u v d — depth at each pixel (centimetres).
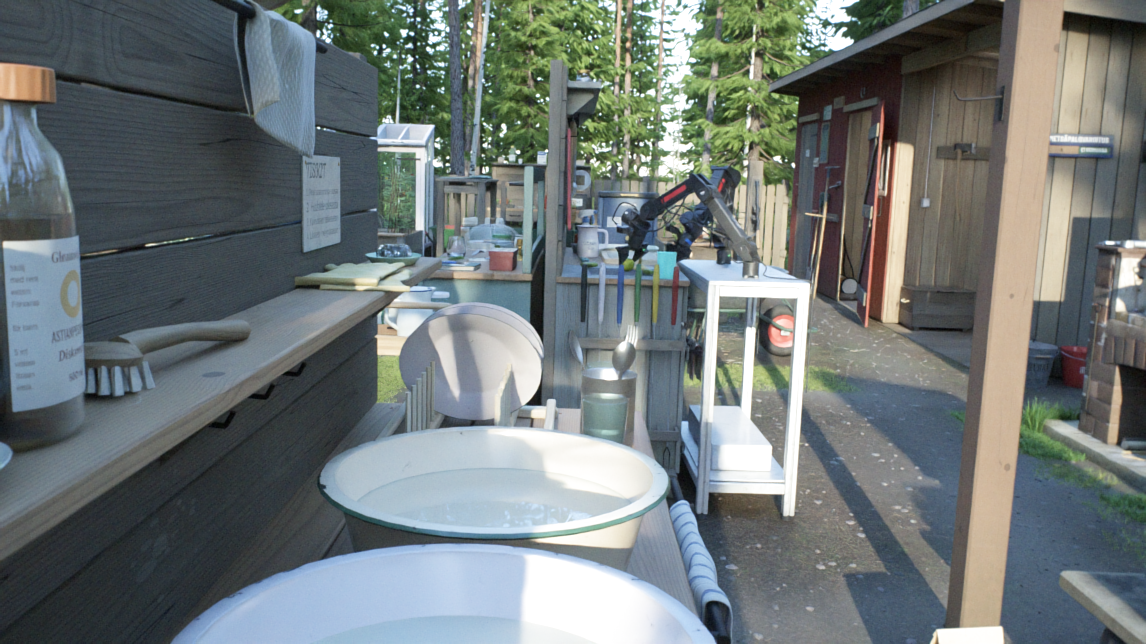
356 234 161.3
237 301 105.2
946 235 857.7
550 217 361.9
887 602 289.2
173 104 87.0
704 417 348.6
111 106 75.5
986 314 234.3
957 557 247.0
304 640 75.0
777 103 2028.1
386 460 113.0
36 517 44.9
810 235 1140.8
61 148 68.4
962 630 213.4
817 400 556.1
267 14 96.1
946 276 863.1
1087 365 472.8
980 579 241.7
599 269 394.7
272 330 93.6
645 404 372.2
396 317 325.8
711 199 360.7
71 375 54.2
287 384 124.7
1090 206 621.9
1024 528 356.0
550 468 118.9
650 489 99.0
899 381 617.4
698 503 353.5
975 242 858.2
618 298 357.7
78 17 70.1
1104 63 608.4
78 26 70.2
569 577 79.1
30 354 51.2
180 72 88.3
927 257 860.8
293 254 125.5
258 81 92.9
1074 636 270.7
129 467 54.2
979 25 695.5
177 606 91.5
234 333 84.5
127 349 65.0
